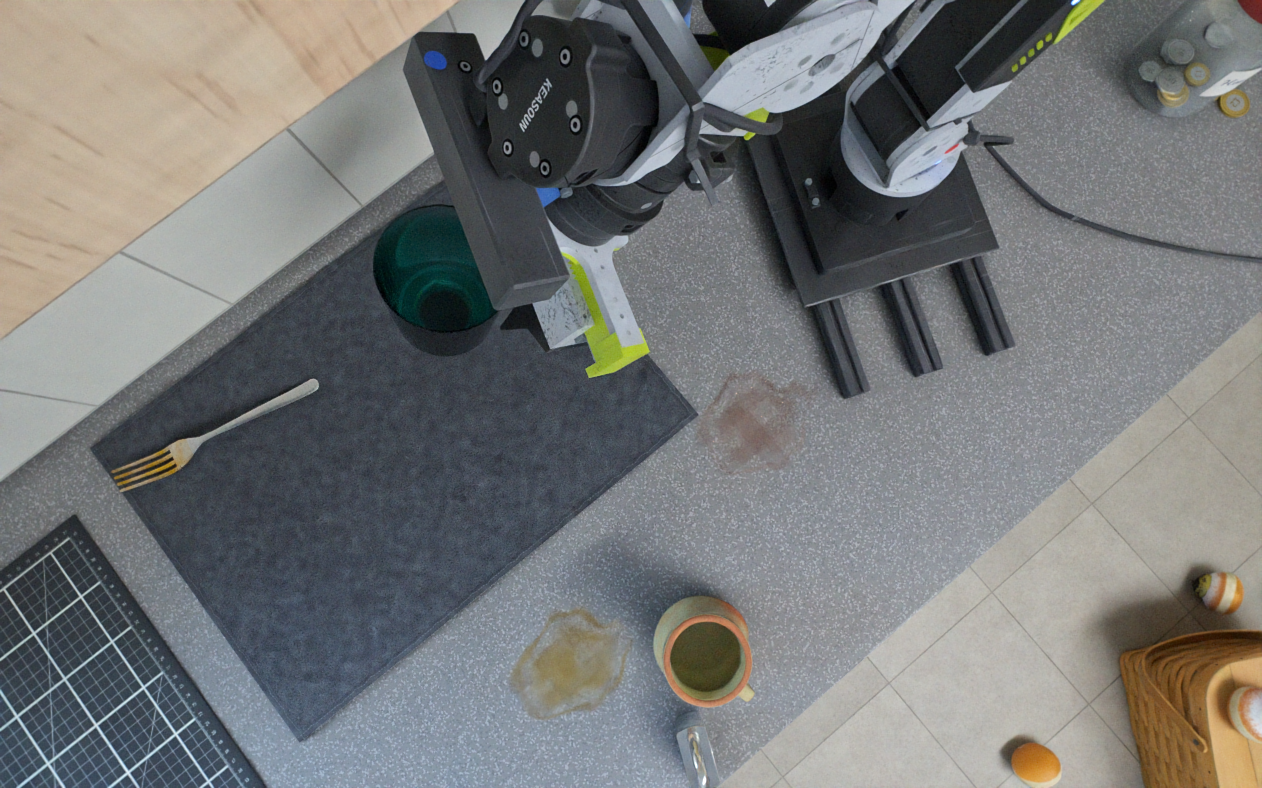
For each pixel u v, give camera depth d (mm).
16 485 627
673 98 272
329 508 618
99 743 595
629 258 650
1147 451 1527
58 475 628
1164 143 660
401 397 630
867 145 541
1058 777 1365
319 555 612
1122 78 669
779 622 606
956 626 1482
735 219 654
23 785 591
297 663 601
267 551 613
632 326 382
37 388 563
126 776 592
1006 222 651
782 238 623
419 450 624
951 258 620
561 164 267
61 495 625
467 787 590
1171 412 1537
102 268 508
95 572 614
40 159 71
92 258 86
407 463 622
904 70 459
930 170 547
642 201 344
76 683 602
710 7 279
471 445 624
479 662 603
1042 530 1506
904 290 626
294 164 553
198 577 611
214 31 73
